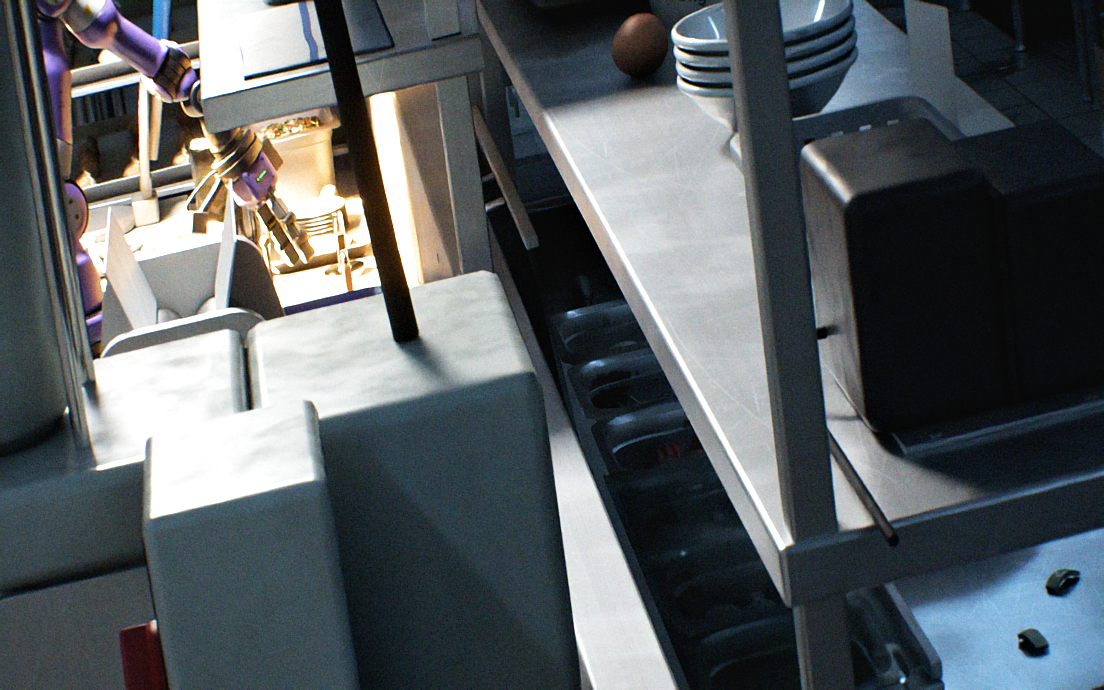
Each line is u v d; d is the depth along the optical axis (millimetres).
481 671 1677
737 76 1417
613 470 2736
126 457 1639
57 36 3542
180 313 3147
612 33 2616
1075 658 2458
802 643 1481
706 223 2010
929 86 1982
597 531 2092
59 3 3528
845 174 1573
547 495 1663
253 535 1477
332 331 1785
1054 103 7791
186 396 1721
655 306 1861
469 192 2711
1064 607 2556
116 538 1634
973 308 1553
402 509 1651
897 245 1540
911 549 1469
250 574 1481
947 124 1867
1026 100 7872
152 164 4717
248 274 3148
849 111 1948
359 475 1644
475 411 1645
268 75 2677
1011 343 1560
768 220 1429
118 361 1813
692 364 1744
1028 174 1570
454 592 1665
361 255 4037
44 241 1640
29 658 1642
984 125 2108
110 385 1770
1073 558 2648
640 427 2866
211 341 1814
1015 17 8351
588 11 2688
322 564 1485
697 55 2152
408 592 1662
